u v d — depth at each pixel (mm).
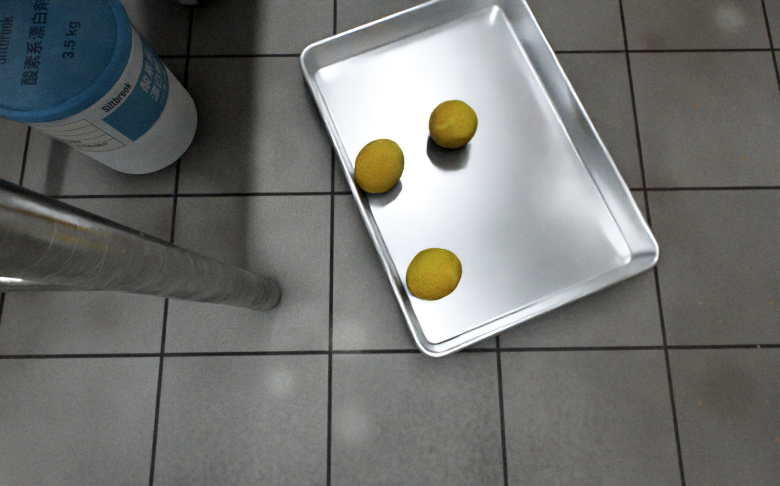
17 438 493
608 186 530
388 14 599
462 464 488
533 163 557
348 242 537
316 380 506
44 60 397
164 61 585
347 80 579
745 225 542
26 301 523
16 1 408
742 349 513
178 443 492
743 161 558
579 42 591
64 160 558
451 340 504
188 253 297
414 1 603
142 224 541
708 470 487
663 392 504
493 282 527
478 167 555
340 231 540
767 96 576
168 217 543
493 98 574
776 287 527
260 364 509
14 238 157
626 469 488
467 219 542
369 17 598
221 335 515
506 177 553
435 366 509
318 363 509
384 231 539
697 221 543
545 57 553
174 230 540
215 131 566
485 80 579
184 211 545
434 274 458
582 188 550
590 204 546
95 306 522
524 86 577
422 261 466
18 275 173
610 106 573
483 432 495
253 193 549
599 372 508
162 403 501
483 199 547
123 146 478
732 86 579
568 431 495
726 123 569
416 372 508
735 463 489
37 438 493
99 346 513
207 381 505
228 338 515
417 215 543
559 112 565
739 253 535
